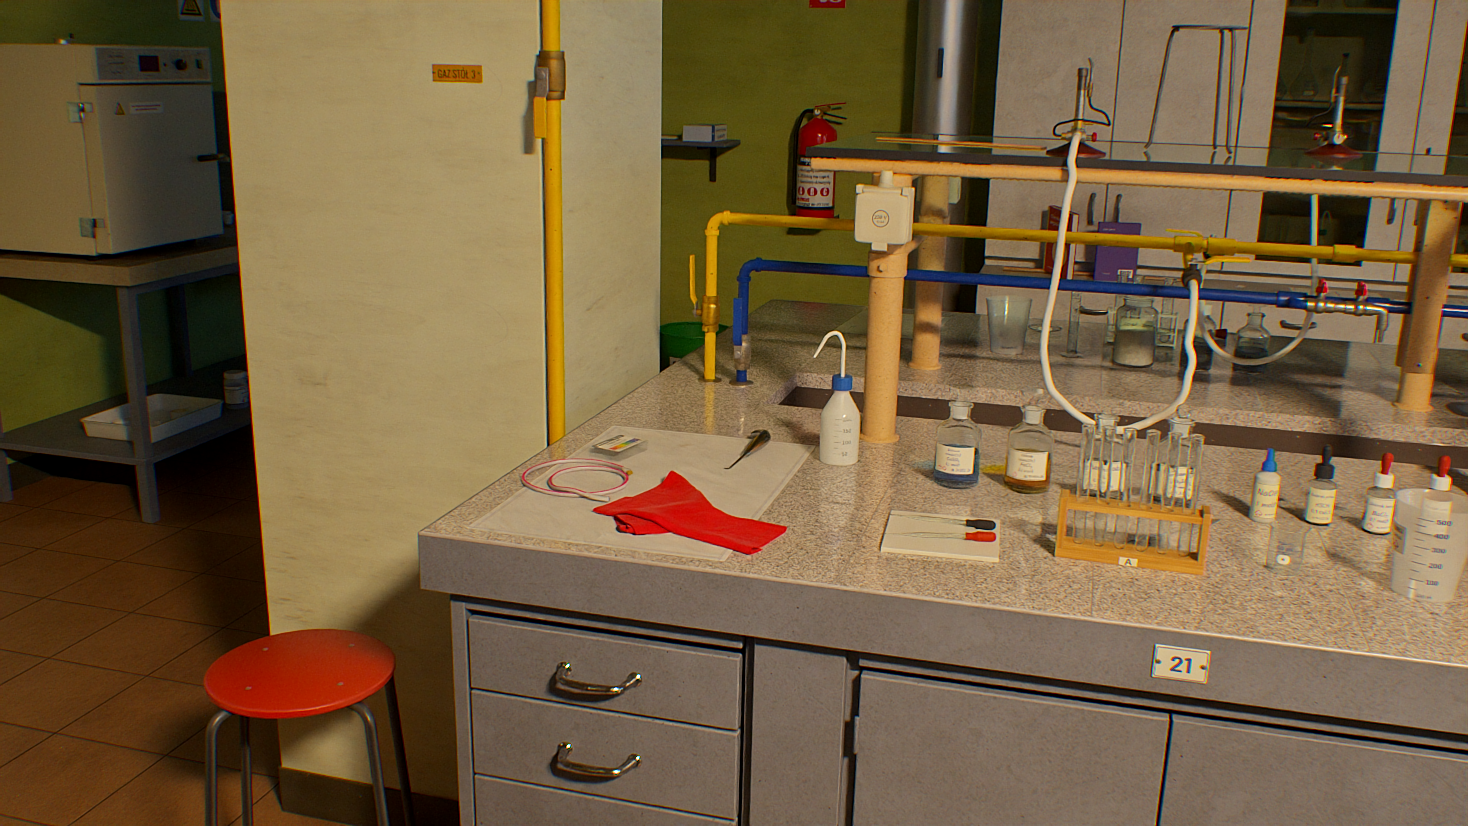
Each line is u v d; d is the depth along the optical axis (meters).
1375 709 1.402
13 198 4.001
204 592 3.647
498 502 1.806
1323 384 2.617
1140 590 1.548
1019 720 1.548
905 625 1.530
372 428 2.313
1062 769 1.549
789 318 3.171
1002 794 1.579
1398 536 1.537
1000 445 2.136
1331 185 1.861
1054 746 1.544
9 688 3.063
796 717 1.630
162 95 4.098
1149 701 1.497
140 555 3.904
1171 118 4.580
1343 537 1.741
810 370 2.633
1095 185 4.709
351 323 2.269
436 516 2.323
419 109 2.130
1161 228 4.684
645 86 2.526
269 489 2.410
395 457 2.315
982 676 1.547
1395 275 4.506
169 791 2.654
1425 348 2.129
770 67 5.286
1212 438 2.425
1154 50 4.538
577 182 2.245
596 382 2.423
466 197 2.147
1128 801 1.536
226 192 5.100
